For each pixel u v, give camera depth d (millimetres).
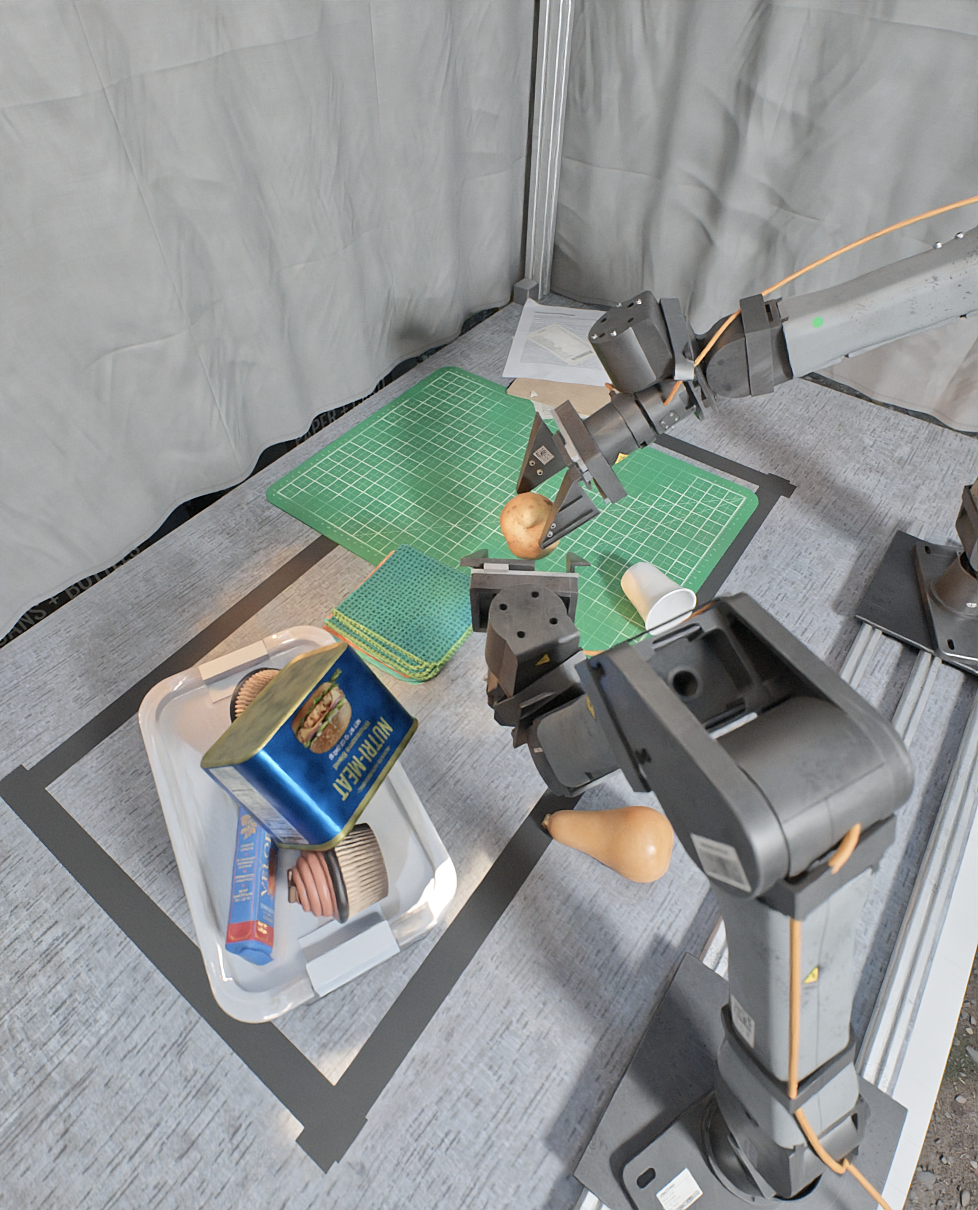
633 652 303
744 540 902
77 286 702
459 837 646
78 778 685
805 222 1012
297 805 414
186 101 689
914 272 517
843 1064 340
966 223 898
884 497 957
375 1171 486
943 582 774
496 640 495
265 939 435
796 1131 343
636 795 672
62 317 699
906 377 1066
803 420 1076
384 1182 482
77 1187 478
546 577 602
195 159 727
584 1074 523
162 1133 500
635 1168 458
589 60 1055
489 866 628
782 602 832
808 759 261
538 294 1329
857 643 766
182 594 845
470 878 621
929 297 514
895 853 632
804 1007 308
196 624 814
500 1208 472
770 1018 317
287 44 737
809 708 282
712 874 282
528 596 508
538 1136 498
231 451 941
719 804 257
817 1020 317
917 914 578
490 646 512
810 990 305
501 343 1230
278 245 874
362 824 465
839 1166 364
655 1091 495
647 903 606
